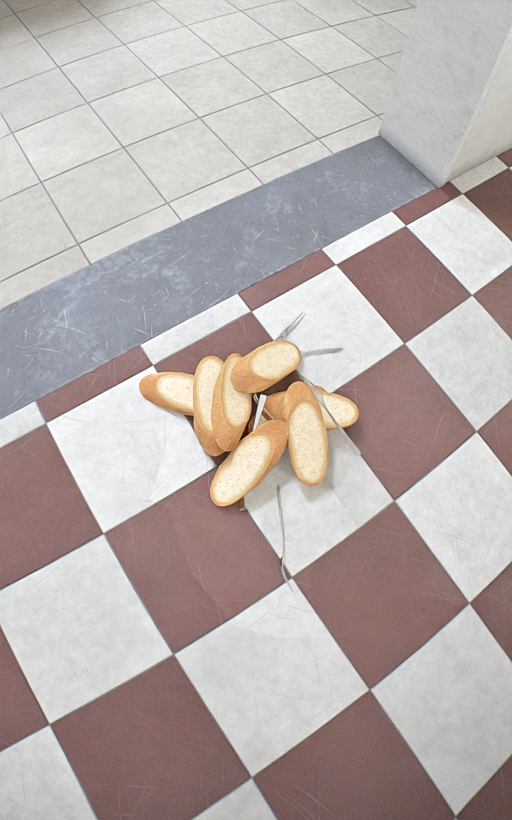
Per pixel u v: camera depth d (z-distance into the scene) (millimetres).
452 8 866
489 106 980
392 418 855
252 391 817
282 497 787
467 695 626
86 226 1054
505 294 992
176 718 619
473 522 761
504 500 778
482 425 848
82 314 948
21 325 933
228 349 918
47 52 1396
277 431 779
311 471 775
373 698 630
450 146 1047
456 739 596
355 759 588
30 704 619
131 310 954
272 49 1412
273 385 884
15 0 1582
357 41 1461
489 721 606
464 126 988
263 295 976
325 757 590
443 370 902
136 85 1308
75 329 932
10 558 726
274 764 587
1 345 912
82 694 631
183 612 697
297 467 776
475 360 913
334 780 574
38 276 989
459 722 607
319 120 1246
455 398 874
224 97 1283
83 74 1333
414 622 685
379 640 673
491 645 661
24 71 1346
